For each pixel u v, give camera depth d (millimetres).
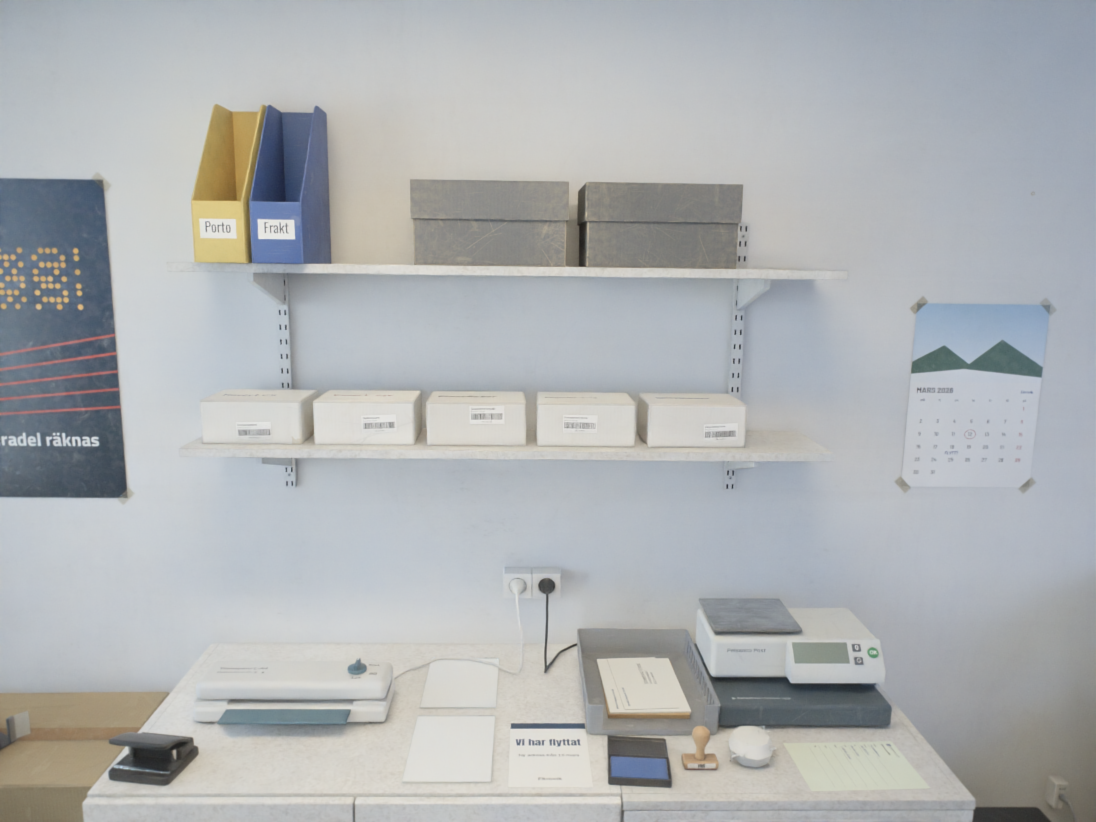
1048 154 1838
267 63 1771
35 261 1830
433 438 1714
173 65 1768
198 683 1642
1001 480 1964
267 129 1665
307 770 1498
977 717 2073
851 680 1683
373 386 1897
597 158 1819
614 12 1768
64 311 1850
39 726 1814
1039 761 2098
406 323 1873
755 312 1885
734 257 1639
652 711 1678
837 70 1798
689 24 1775
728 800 1430
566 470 1941
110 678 2007
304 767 1507
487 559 1974
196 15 1752
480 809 1422
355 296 1860
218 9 1750
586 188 1602
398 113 1794
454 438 1717
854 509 1972
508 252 1626
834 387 1919
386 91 1786
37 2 1741
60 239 1823
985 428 1941
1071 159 1841
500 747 1577
